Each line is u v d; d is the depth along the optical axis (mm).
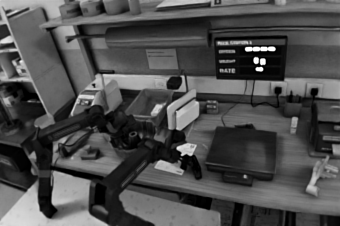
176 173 1197
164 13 1199
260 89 1505
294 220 1576
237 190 1069
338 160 1094
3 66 1787
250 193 1046
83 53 1816
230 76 1353
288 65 1418
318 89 1372
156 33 1355
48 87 1875
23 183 2244
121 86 1871
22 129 1823
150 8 1341
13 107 2145
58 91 1968
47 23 1466
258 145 1204
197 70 1634
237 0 1106
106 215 686
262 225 1527
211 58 1555
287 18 1287
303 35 1303
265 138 1236
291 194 1005
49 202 1093
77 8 1467
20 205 1224
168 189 1232
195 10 1152
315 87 1372
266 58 1235
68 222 1110
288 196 1000
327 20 1217
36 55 1758
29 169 2395
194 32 1281
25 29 1655
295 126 1260
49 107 1895
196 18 1452
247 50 1245
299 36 1313
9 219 1154
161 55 1655
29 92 2324
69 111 2117
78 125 972
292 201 977
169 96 1614
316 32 1270
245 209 1623
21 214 1175
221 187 1095
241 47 1248
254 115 1473
